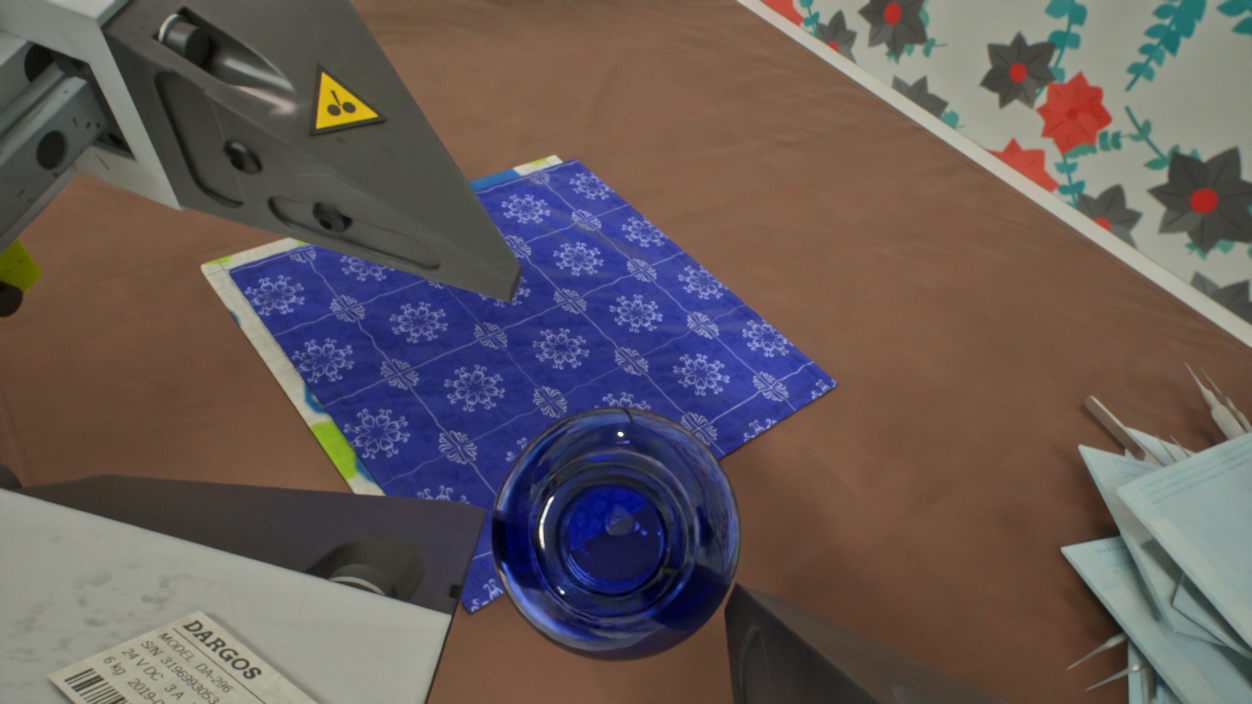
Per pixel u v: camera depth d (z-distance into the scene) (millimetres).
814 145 603
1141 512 316
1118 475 377
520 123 564
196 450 355
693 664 324
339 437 369
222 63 126
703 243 505
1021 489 410
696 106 615
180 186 141
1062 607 367
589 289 458
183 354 388
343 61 131
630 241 492
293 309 415
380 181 127
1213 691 322
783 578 356
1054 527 397
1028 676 342
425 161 131
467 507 116
